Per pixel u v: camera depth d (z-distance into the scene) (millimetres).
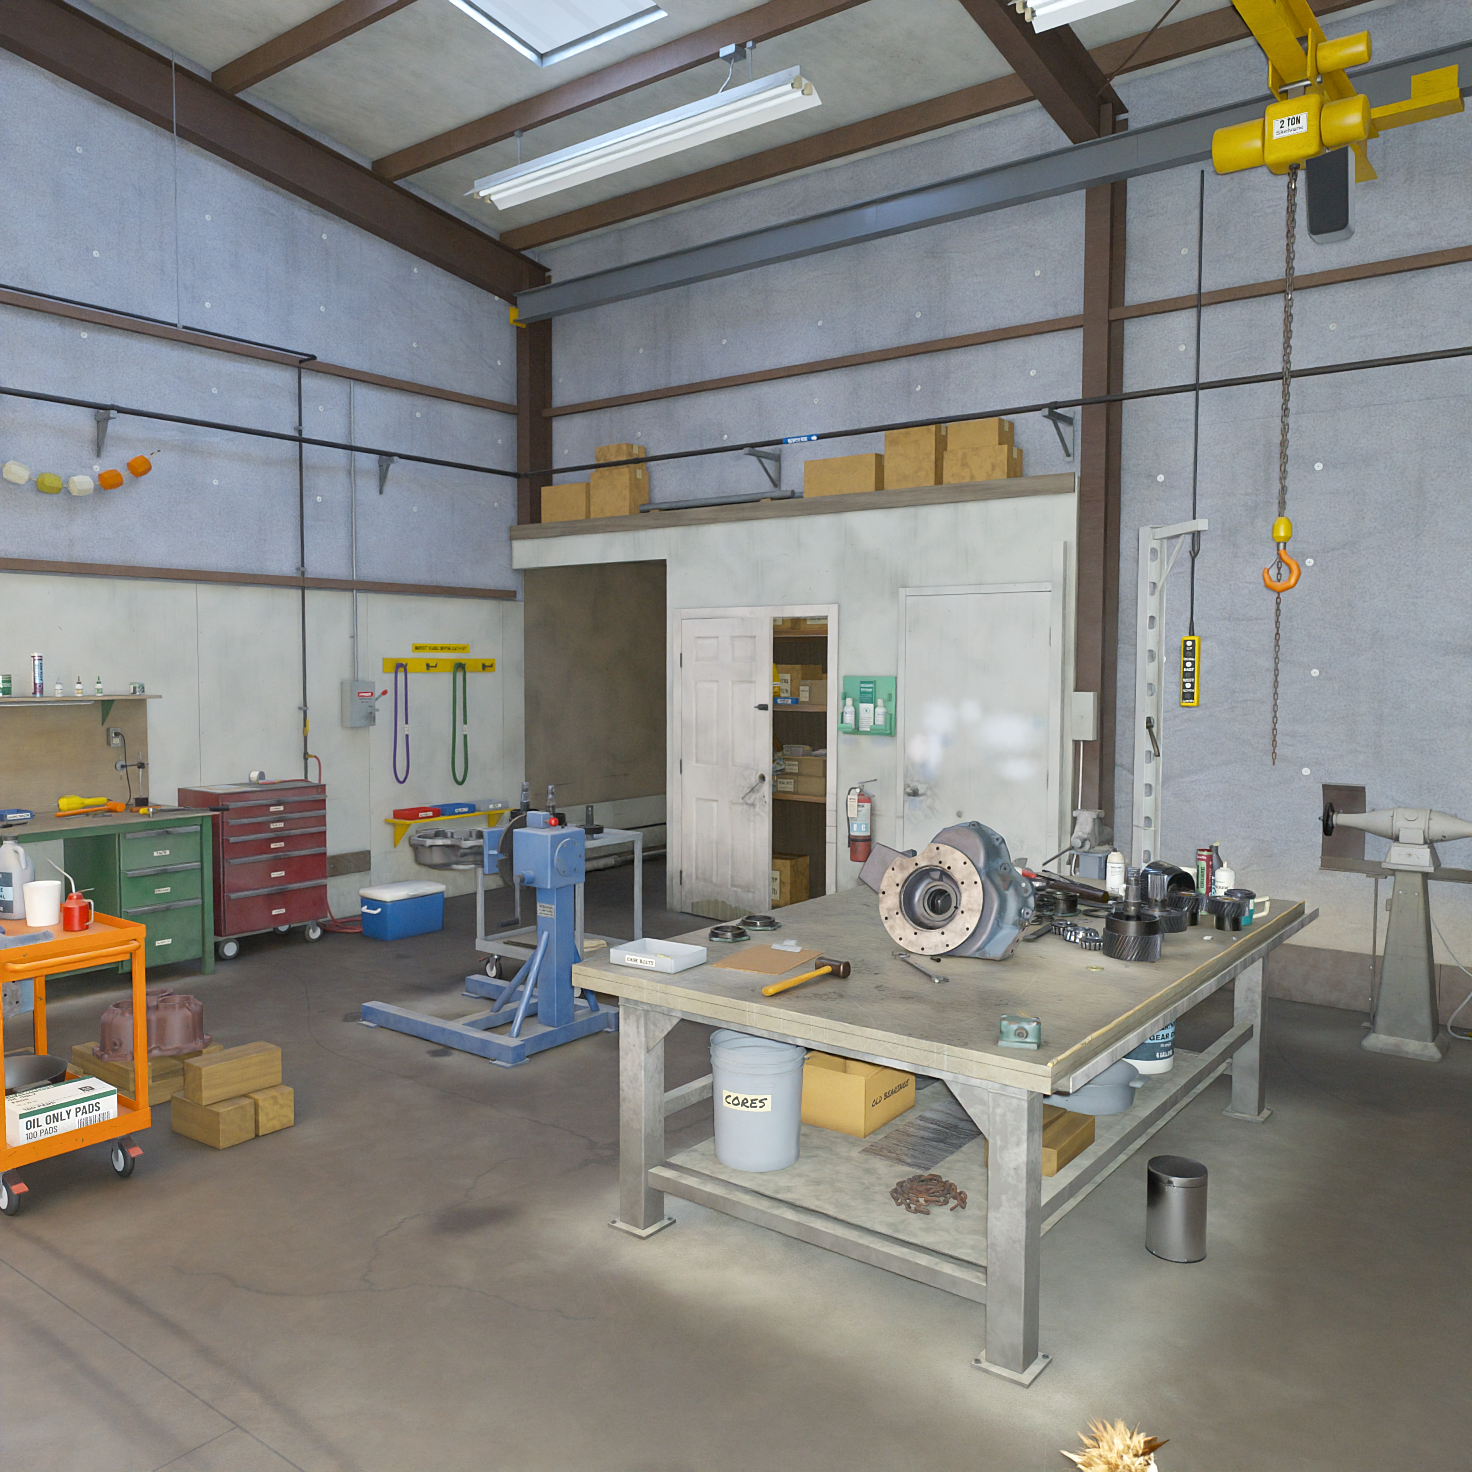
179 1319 3220
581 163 7182
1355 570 6063
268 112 7635
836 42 6527
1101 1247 3633
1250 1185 4068
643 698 10619
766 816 7850
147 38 7024
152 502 7138
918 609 7226
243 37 6959
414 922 7717
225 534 7511
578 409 9178
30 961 3818
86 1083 4090
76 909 4125
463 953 7270
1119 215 6684
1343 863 5907
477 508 9083
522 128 7365
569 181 7333
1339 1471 2628
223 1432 2749
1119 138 6289
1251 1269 3503
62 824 6227
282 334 7765
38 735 6666
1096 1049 2993
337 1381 2945
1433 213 5792
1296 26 4633
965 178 6814
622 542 8655
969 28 6314
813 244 7454
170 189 7157
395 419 8470
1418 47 5804
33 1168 4174
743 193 8232
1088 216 6557
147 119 6994
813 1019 3164
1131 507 6730
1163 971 3636
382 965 6977
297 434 7876
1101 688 6816
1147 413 6650
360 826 8358
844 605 7552
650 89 7117
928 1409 2842
